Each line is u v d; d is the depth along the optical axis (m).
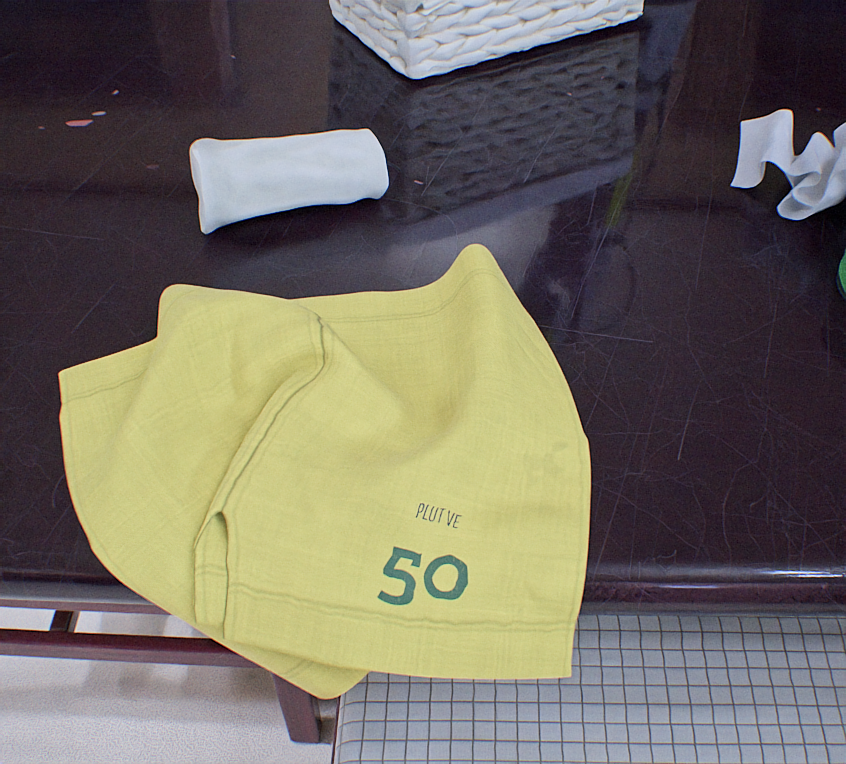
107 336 0.603
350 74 0.813
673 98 0.789
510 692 0.740
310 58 0.831
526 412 0.541
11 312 0.618
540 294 0.629
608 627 0.778
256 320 0.555
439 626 0.485
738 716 0.725
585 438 0.546
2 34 0.869
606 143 0.744
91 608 0.905
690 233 0.671
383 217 0.682
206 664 0.963
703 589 0.492
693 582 0.492
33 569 0.497
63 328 0.608
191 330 0.549
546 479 0.526
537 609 0.493
